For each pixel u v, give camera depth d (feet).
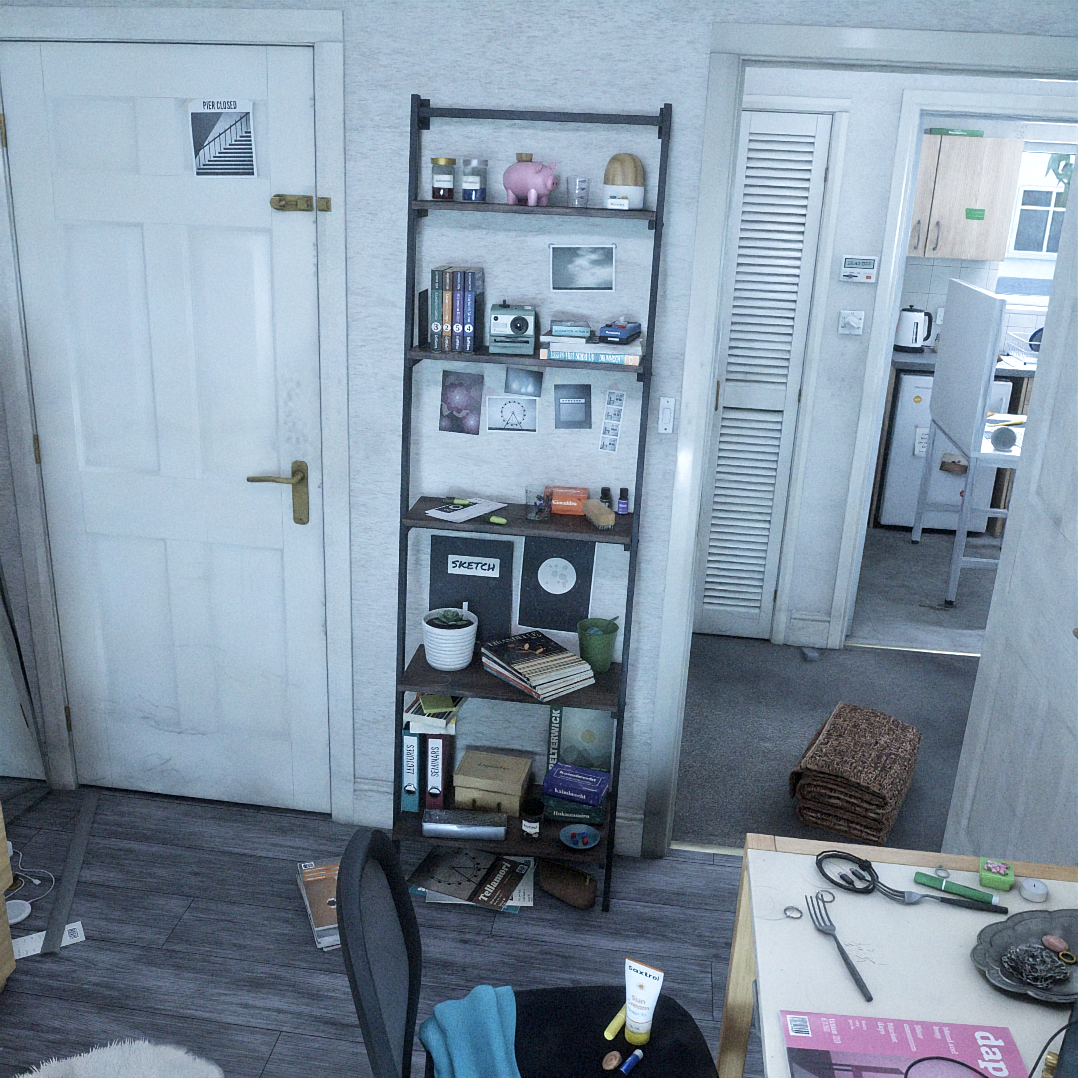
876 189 12.180
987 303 14.570
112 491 9.158
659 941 8.536
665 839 9.550
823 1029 4.392
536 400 8.400
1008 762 7.797
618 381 8.278
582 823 8.885
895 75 11.771
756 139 12.250
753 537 13.739
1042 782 7.055
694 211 7.801
